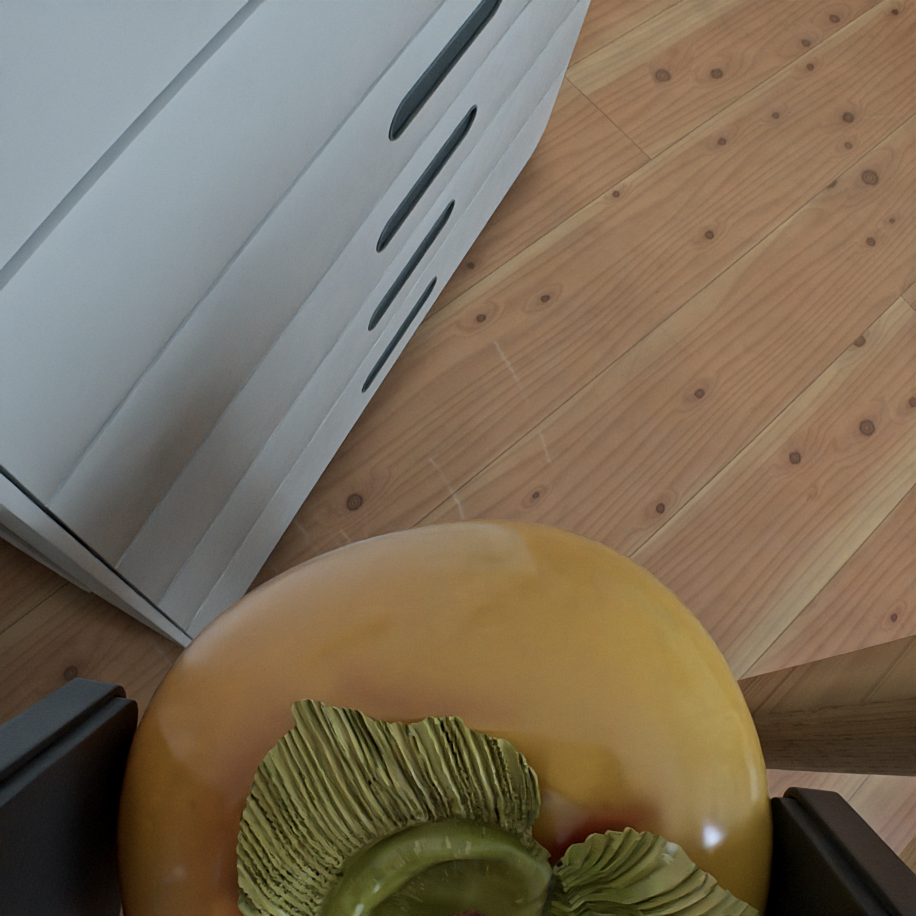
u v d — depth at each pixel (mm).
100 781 88
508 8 650
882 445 1128
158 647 919
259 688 80
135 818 82
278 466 766
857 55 1367
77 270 303
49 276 289
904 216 1266
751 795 83
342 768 74
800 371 1146
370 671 78
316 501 996
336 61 413
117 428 407
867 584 1060
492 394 1070
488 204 1064
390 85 503
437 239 886
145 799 81
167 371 428
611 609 85
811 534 1071
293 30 355
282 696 79
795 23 1369
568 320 1119
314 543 980
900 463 1124
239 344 505
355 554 93
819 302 1188
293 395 684
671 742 78
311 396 743
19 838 71
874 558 1073
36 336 301
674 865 72
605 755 77
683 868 72
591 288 1140
